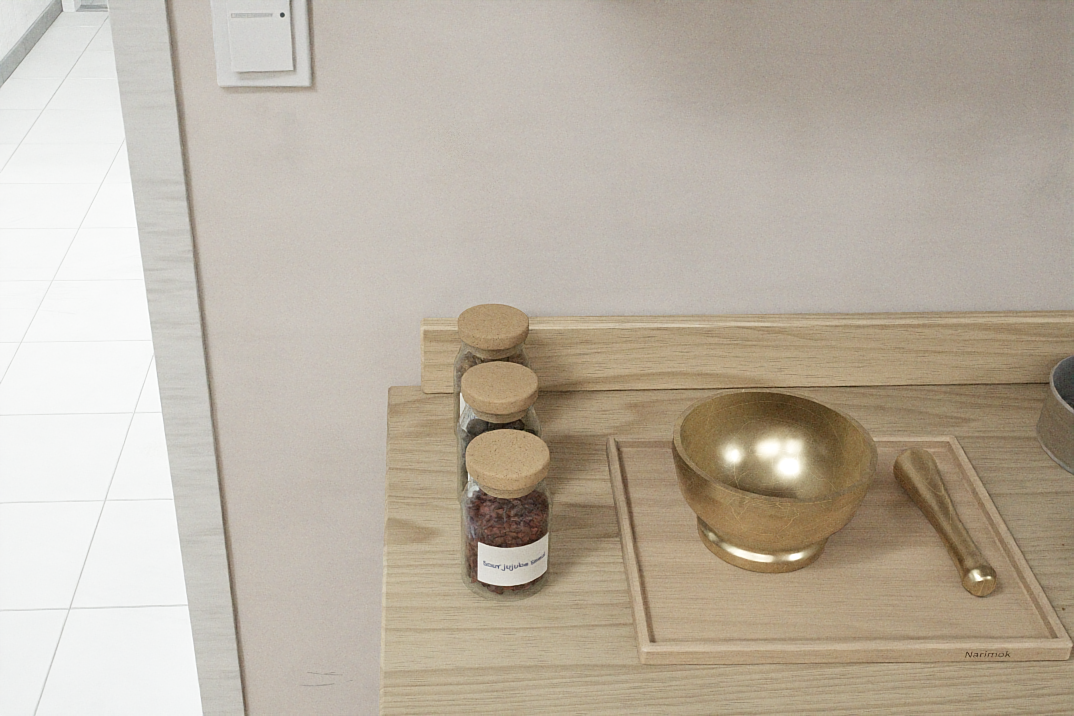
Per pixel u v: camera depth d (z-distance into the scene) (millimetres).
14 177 3729
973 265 1191
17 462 2547
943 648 902
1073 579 991
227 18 1011
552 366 1182
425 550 998
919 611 947
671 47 1066
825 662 904
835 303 1200
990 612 948
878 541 1016
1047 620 932
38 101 4263
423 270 1150
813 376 1210
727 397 1034
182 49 1035
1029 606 955
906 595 962
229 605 1312
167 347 1159
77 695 2026
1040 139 1133
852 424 1003
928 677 896
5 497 2450
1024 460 1126
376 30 1040
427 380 1179
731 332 1179
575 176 1116
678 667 898
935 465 1056
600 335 1170
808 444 1037
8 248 3341
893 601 956
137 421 2682
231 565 1297
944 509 1012
